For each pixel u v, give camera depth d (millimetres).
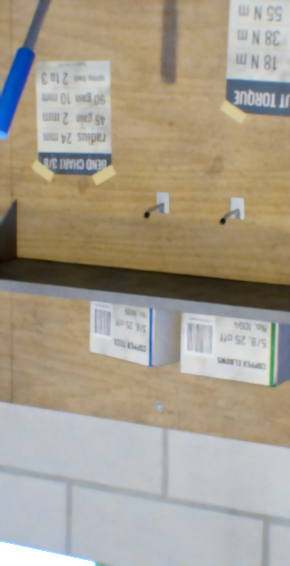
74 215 2455
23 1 2435
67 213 2462
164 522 2497
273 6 2223
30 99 2460
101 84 2389
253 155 2280
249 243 2308
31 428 2599
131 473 2512
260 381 2155
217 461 2426
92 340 2308
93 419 2532
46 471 2598
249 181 2290
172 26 2310
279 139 2254
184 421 2418
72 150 2436
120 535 2545
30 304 2528
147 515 2511
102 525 2560
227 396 2371
